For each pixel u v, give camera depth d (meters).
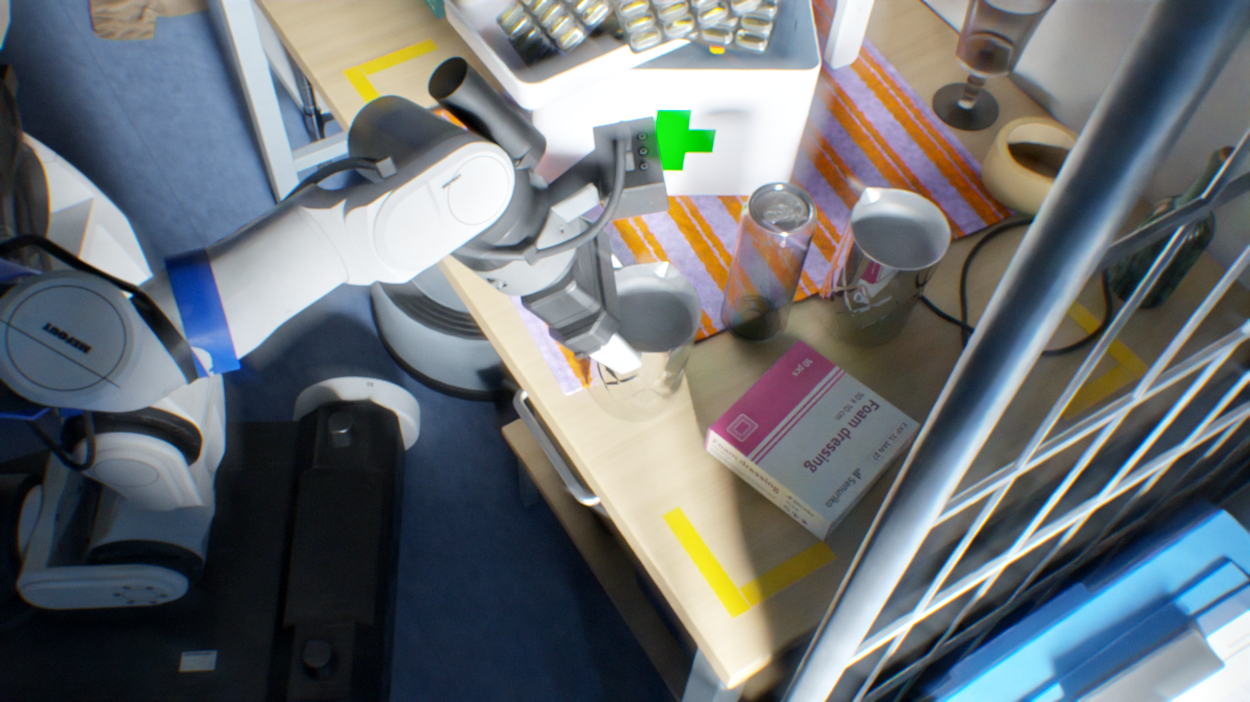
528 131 0.857
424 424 2.084
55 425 2.055
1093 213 0.334
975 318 1.196
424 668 1.846
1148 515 0.970
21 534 1.586
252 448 1.852
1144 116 0.304
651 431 1.107
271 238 0.762
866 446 1.064
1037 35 1.339
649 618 1.654
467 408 2.106
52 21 2.597
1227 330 1.201
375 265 0.781
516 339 1.159
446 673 1.843
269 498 1.806
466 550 1.956
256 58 1.900
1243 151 0.384
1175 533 1.052
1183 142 1.234
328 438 1.797
